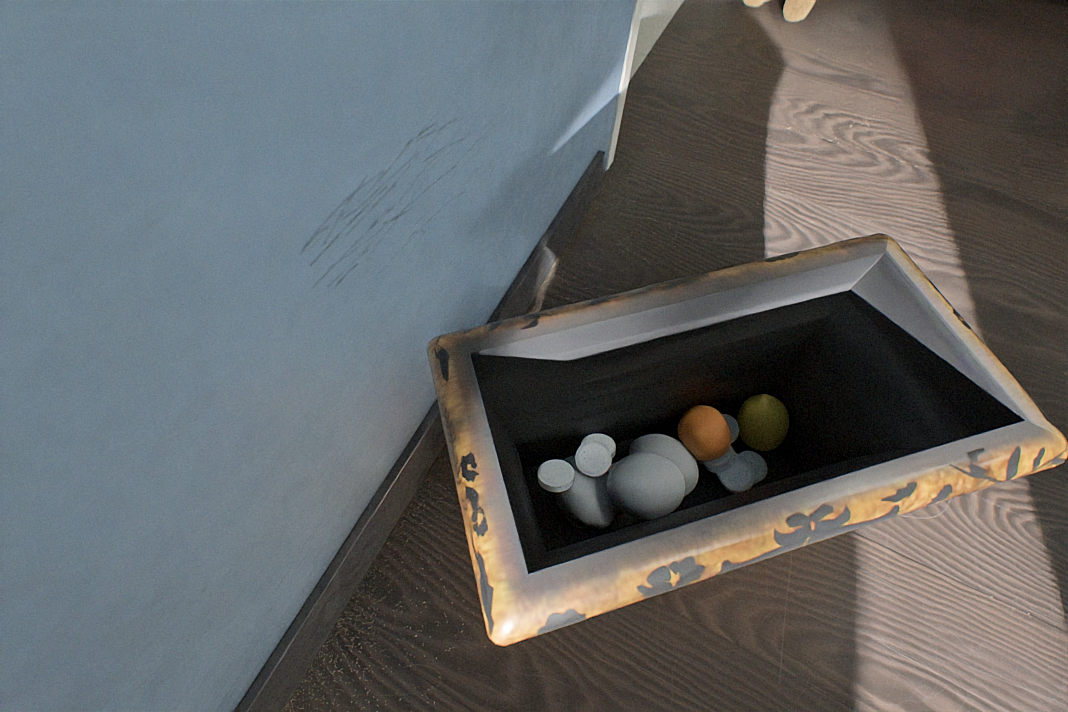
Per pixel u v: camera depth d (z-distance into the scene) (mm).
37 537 215
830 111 1006
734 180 906
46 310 182
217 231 232
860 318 460
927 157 940
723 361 489
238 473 317
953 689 533
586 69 601
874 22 1168
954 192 895
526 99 480
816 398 512
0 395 180
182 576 309
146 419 239
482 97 402
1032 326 756
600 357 438
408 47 298
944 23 1167
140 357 223
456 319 549
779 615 564
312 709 520
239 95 214
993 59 1097
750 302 431
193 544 306
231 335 265
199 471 285
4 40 144
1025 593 578
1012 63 1090
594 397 472
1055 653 550
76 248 182
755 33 1144
